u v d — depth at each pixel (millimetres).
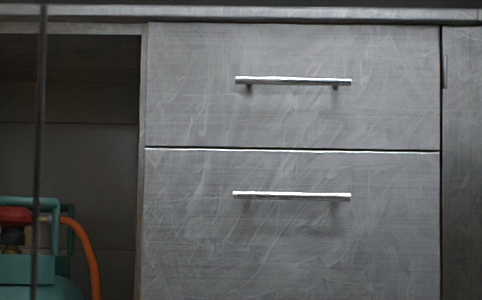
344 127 1644
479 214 1626
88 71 2123
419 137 1640
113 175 2249
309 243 1628
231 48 1660
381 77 1651
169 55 1661
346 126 1644
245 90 1653
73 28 1690
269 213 1634
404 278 1619
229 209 1636
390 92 1648
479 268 1618
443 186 1632
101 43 1758
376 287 1619
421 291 1617
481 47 1652
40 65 875
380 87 1649
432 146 1638
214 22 1667
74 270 2231
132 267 2229
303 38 1659
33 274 858
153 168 1645
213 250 1630
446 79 1644
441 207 1635
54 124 2262
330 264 1624
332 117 1646
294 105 1649
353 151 1641
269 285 1623
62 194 2247
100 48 1893
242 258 1628
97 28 1689
